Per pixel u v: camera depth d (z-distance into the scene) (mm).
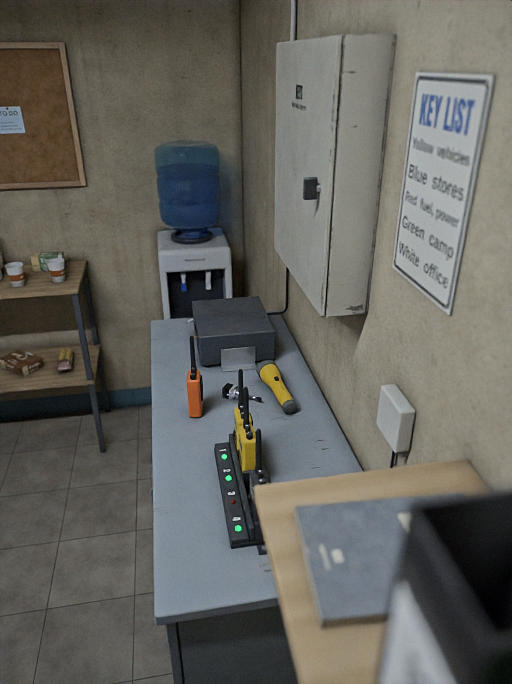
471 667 195
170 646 913
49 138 2231
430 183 760
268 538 614
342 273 1004
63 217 2402
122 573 1977
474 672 193
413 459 907
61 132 2228
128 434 2711
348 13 1017
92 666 1675
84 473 2457
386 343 978
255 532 960
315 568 560
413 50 782
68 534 2141
